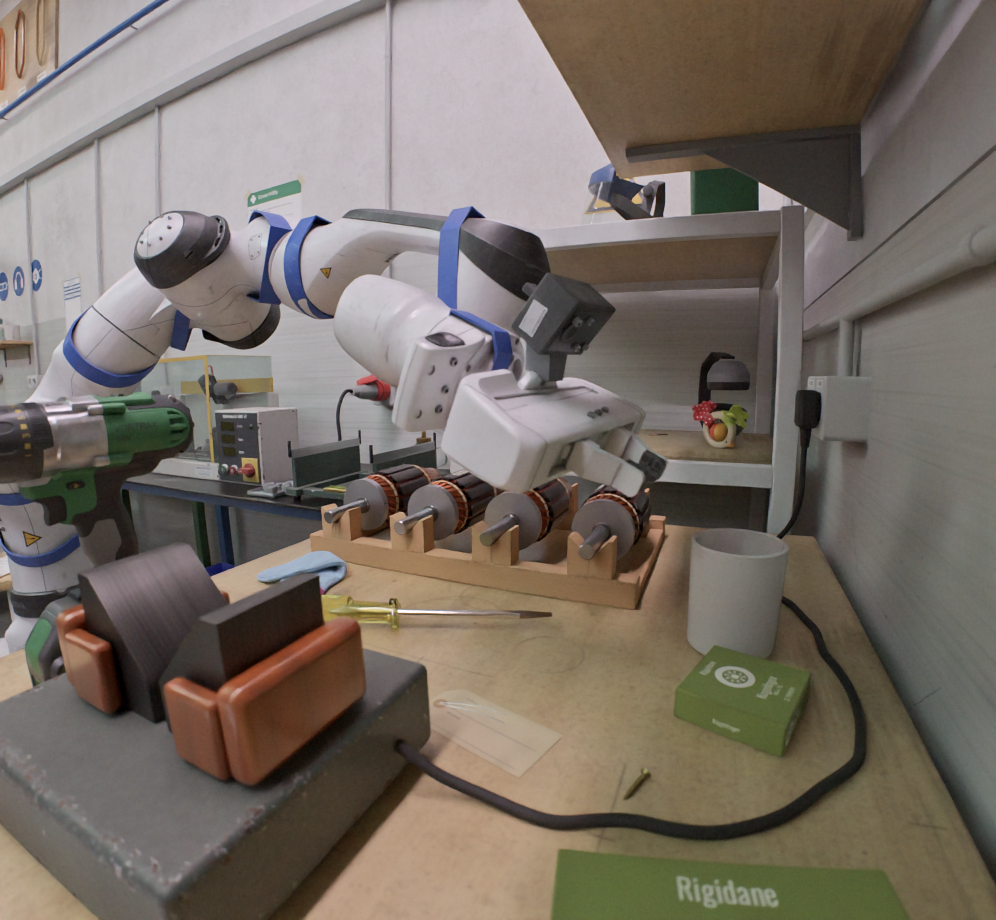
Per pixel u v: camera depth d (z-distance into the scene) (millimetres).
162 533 2390
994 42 259
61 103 2358
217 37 1842
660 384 1371
